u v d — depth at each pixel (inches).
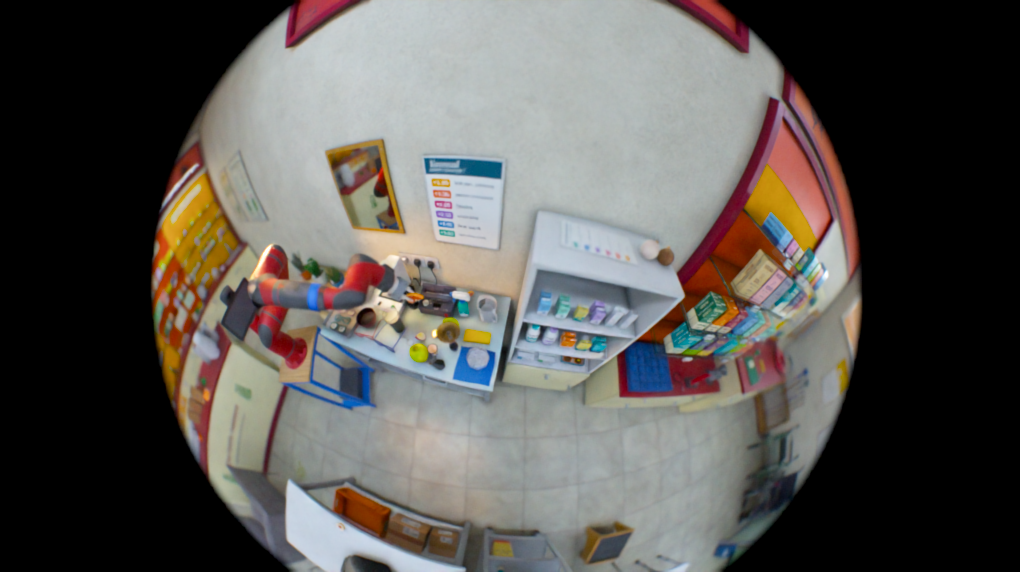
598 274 22.24
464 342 40.14
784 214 13.17
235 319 14.68
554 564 17.26
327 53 9.12
